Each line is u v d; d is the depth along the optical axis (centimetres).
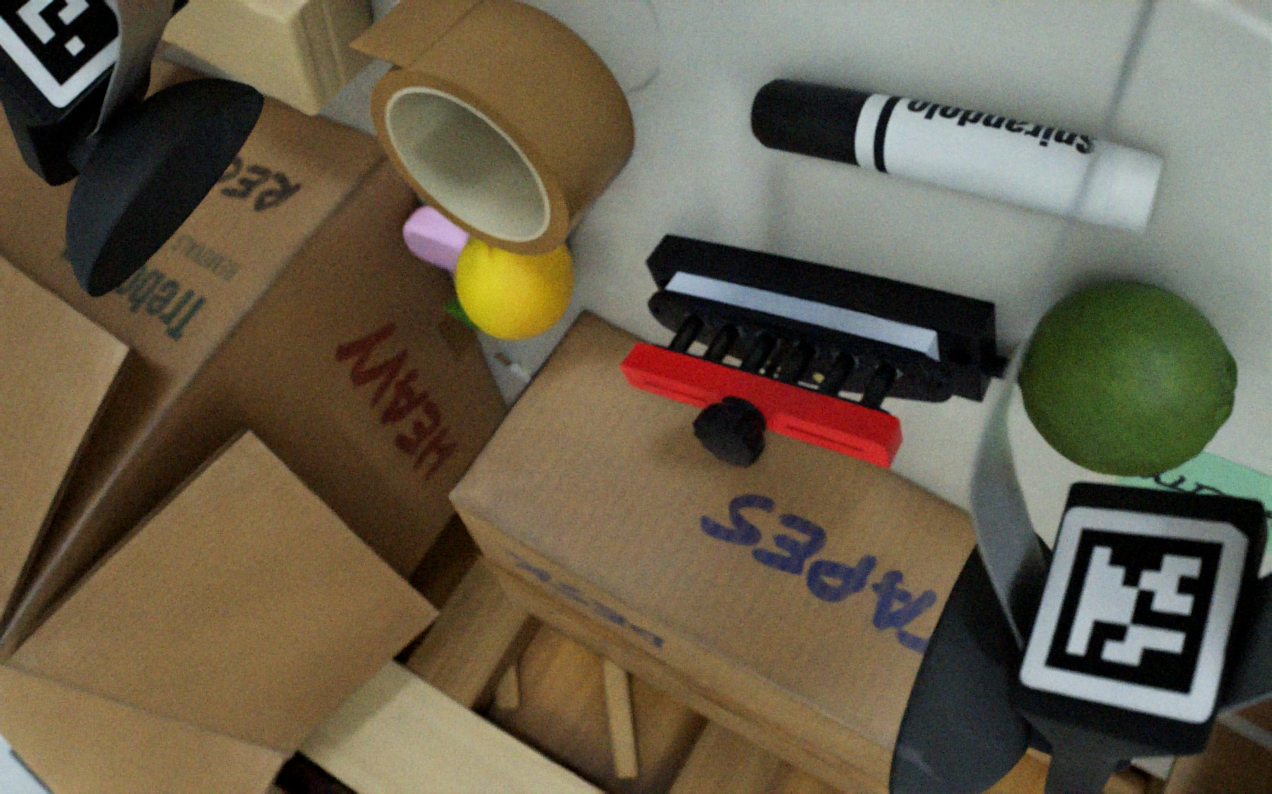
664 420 45.7
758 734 56.8
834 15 23.6
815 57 25.3
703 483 44.4
